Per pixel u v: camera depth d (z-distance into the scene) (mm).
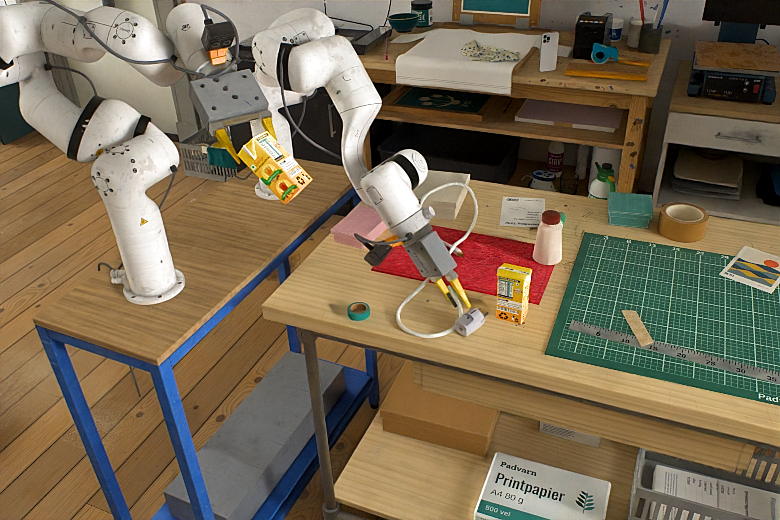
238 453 1881
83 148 1271
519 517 1647
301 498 2051
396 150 3372
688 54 2948
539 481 1733
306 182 1047
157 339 1298
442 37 2996
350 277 1461
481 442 1836
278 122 1670
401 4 3340
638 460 1740
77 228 3492
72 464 2189
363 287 1428
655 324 1286
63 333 1345
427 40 2963
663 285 1389
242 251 1553
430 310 1354
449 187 1685
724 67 2448
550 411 1318
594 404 1229
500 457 1803
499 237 1566
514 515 1652
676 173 2796
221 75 1089
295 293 1419
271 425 1965
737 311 1309
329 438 2070
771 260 1449
